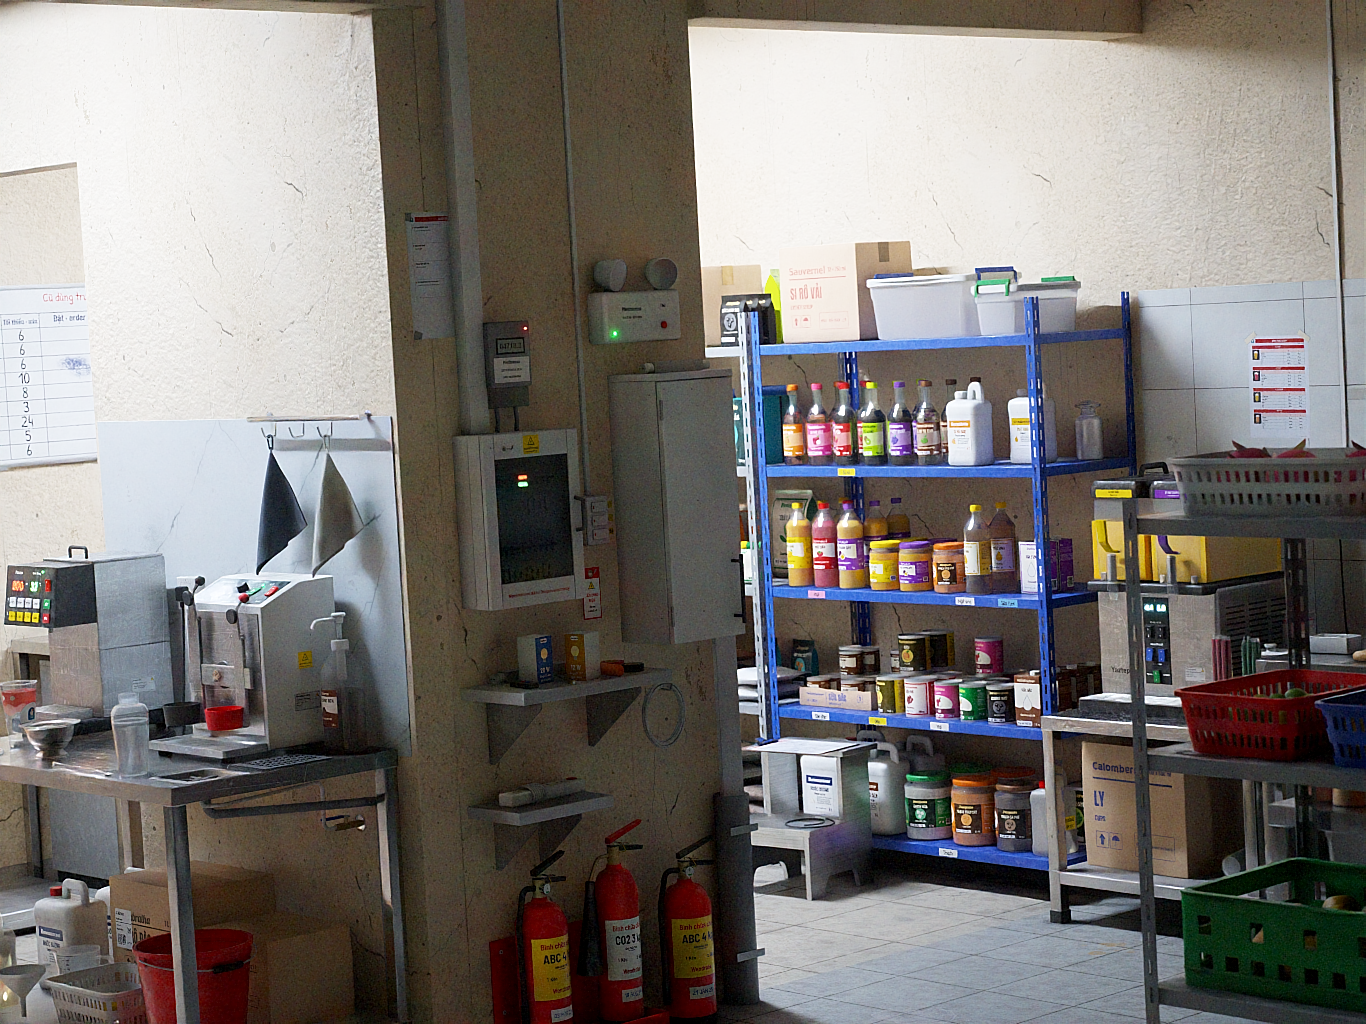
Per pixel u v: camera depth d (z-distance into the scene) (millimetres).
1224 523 5051
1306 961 5063
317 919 7279
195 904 7280
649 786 7550
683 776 7630
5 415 9744
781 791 9312
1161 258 8806
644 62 7511
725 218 10168
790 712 9468
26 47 8068
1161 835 8294
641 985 7331
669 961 7456
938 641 9326
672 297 7484
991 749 9472
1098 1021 7295
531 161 7260
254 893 7398
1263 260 8536
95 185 7872
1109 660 8542
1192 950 5237
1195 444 8766
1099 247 8975
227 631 7129
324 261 7146
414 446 7023
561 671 7279
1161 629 8379
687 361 7441
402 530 7008
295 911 7471
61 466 9902
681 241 7605
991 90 9238
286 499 7264
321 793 7119
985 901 8817
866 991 7744
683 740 7629
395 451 7002
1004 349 9288
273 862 7525
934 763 9381
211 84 7433
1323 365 8411
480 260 7154
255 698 7065
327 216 7121
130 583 7625
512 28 7215
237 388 7464
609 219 7436
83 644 7618
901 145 9537
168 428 7706
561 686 7044
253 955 6926
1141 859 5244
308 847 7405
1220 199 8630
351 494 7139
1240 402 8633
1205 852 8278
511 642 7232
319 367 7198
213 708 7072
